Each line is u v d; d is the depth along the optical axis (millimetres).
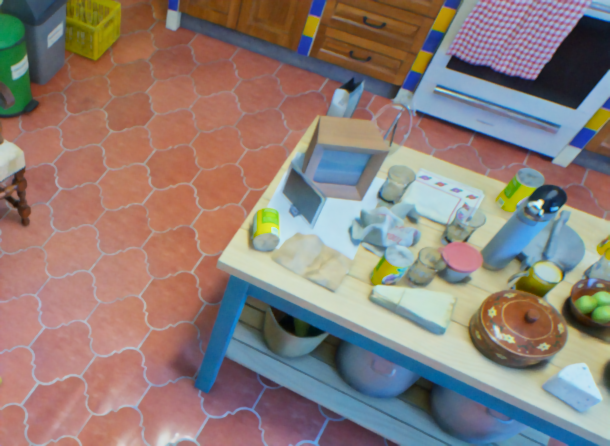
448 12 2752
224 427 2409
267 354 2298
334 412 2421
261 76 3380
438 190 1826
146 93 3347
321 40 3164
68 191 3029
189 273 2766
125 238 2874
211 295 2705
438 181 1841
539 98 2776
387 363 1998
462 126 3136
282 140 3138
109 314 2678
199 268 2777
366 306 1649
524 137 2945
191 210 2940
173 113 3263
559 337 1492
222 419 2426
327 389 2216
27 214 2845
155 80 3396
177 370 2536
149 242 2858
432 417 2150
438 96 3021
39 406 2482
